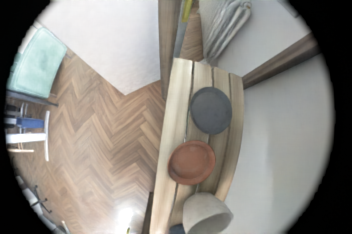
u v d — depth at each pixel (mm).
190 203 229
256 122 295
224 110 302
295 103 133
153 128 751
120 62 383
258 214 139
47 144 623
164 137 287
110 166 695
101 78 760
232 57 469
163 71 359
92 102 735
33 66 283
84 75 751
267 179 178
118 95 757
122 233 590
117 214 633
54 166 614
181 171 275
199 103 298
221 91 289
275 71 175
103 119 730
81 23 125
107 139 717
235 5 199
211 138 296
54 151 639
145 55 423
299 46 68
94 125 718
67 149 665
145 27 261
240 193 266
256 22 216
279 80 186
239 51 394
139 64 471
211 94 304
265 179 186
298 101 123
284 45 133
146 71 572
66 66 744
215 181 283
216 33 408
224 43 468
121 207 651
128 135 733
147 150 732
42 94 467
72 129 693
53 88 705
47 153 603
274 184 146
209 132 279
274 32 151
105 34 209
